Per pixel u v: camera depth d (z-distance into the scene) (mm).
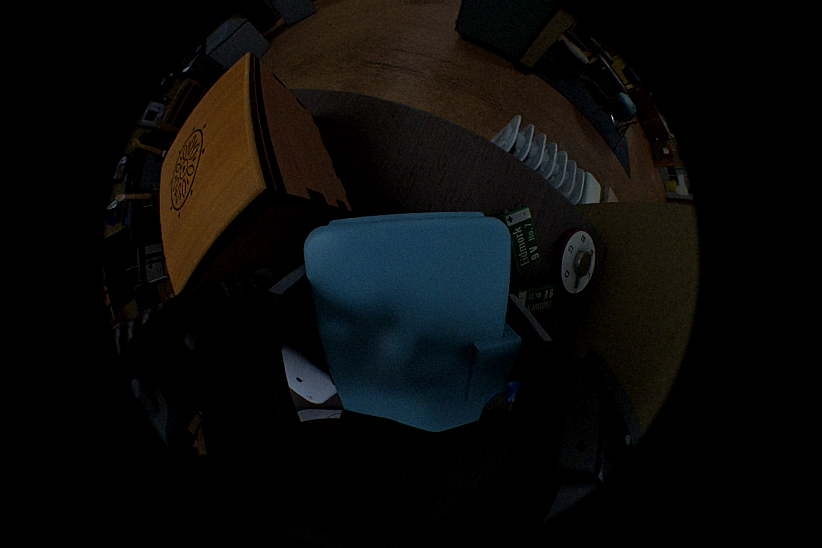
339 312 58
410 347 59
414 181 134
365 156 132
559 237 138
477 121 828
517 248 123
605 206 150
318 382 123
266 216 58
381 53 732
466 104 808
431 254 54
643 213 76
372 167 133
